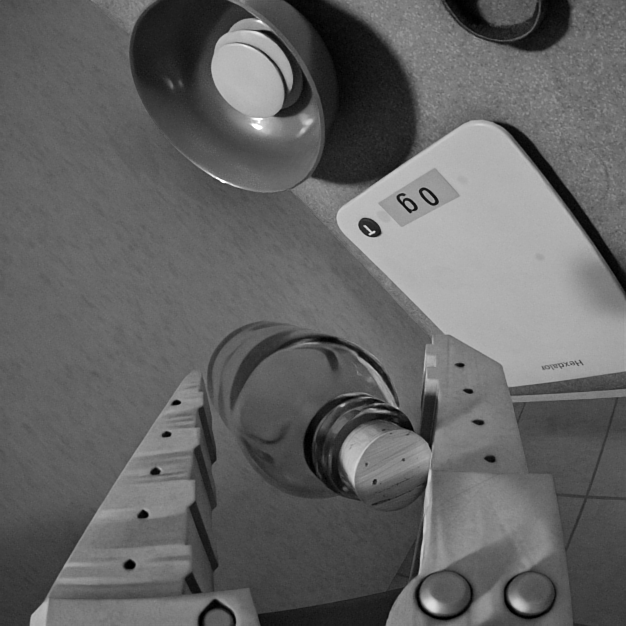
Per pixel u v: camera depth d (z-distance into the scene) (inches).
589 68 7.91
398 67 10.50
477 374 3.99
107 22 13.38
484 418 3.47
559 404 16.59
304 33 9.18
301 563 14.66
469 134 10.19
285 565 14.37
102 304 12.66
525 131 10.04
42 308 11.78
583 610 10.35
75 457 11.73
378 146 12.81
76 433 11.84
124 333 12.89
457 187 11.58
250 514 14.05
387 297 17.82
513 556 2.04
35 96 12.03
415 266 14.78
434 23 9.08
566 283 11.90
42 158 12.09
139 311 13.18
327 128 10.37
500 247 12.30
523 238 11.63
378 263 15.63
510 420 3.43
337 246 16.96
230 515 13.72
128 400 12.71
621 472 12.65
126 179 13.38
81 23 12.89
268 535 14.24
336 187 14.97
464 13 8.13
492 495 2.37
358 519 15.97
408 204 12.91
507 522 2.21
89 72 12.99
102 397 12.35
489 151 10.25
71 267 12.31
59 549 11.05
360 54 10.72
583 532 12.26
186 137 13.40
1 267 11.28
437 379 3.96
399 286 15.98
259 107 12.20
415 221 13.30
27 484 10.93
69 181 12.48
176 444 3.45
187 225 14.22
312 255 16.38
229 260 14.80
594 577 10.88
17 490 10.75
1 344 11.08
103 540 2.65
